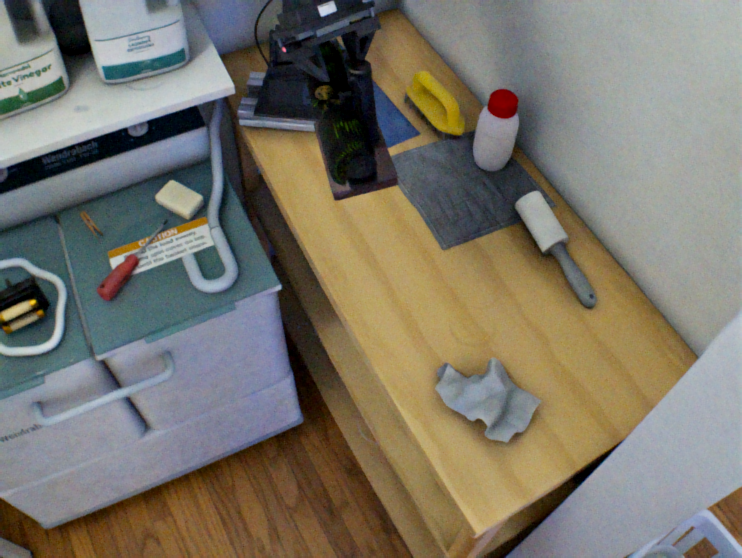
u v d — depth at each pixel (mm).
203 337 1170
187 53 1126
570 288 1129
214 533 1512
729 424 577
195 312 1125
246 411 1470
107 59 1036
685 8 874
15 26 956
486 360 1016
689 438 636
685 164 967
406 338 1025
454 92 1431
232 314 1172
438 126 1302
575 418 966
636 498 762
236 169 1687
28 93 987
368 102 770
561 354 1039
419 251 1141
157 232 1191
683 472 662
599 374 1022
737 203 900
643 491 743
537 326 1070
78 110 1027
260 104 1262
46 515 1308
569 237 1205
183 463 1488
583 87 1116
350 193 790
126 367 1101
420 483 1256
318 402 1814
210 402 1350
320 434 1750
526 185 1276
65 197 1199
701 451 625
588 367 1029
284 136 1280
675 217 1019
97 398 1049
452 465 894
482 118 1214
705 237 974
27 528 1408
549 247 1138
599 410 979
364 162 710
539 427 949
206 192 1308
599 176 1154
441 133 1342
